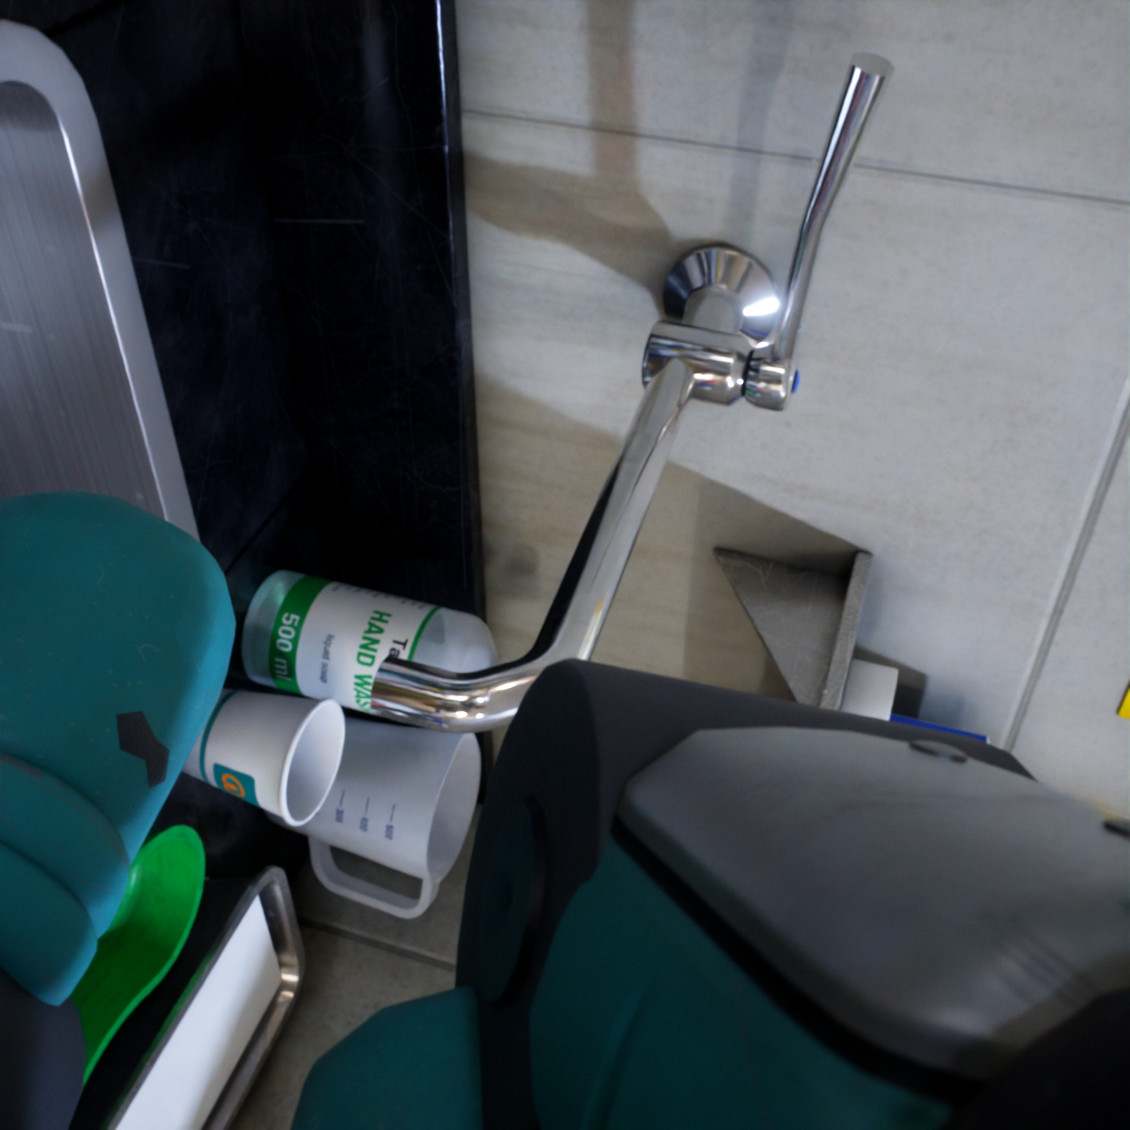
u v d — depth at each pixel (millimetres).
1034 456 631
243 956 726
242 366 669
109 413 586
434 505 757
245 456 692
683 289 623
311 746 710
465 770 916
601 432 709
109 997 622
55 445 609
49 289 547
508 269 661
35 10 470
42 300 552
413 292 663
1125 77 509
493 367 705
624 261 636
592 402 698
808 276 530
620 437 707
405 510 767
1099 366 590
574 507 751
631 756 51
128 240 553
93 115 507
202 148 591
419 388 703
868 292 604
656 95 577
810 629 683
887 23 525
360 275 667
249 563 723
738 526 720
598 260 640
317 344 707
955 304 594
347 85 599
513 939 55
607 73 577
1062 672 711
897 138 554
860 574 687
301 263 675
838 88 548
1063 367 596
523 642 842
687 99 573
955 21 517
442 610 728
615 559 472
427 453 732
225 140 608
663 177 601
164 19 544
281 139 630
